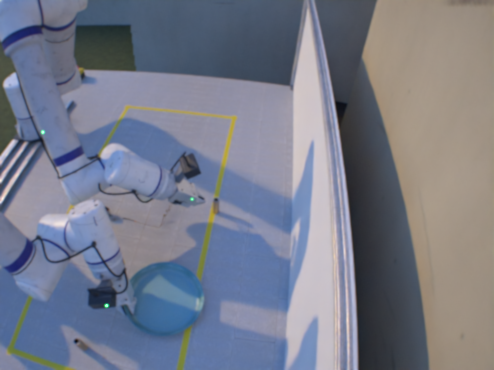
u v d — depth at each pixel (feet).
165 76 5.896
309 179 3.063
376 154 2.888
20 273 2.256
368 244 2.777
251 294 3.321
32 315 2.926
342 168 1.965
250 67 9.459
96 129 4.835
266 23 8.365
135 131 4.839
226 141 4.794
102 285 2.610
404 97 2.341
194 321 2.996
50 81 2.749
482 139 1.328
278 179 4.375
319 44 3.117
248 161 4.557
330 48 8.633
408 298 1.863
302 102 4.278
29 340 2.750
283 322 3.139
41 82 2.671
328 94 2.494
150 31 8.888
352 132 3.813
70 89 4.519
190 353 2.881
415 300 1.769
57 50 3.366
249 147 4.742
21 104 4.073
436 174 1.765
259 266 3.537
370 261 2.656
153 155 4.527
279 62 9.209
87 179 3.067
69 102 5.191
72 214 2.488
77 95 5.428
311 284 2.329
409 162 2.166
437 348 1.411
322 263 2.104
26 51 2.533
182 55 9.406
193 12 8.347
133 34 8.996
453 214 1.529
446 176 1.647
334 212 1.744
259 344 2.982
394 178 2.408
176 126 4.956
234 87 5.749
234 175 4.372
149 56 9.527
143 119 5.033
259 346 2.969
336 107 9.694
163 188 3.186
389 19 2.729
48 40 3.143
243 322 3.120
